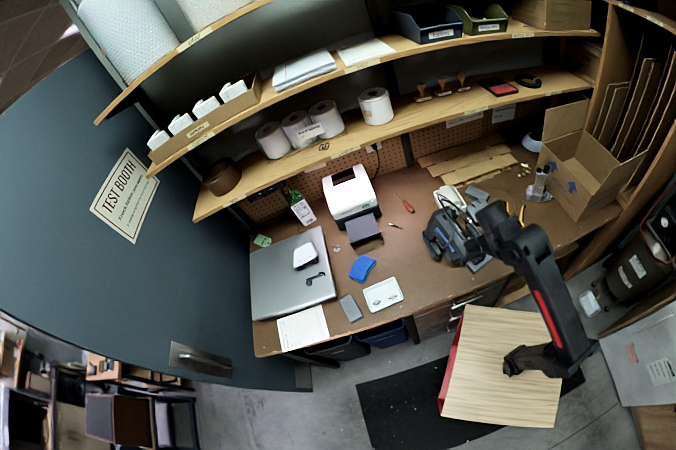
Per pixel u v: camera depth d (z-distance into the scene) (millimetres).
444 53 847
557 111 774
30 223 314
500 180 1067
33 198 325
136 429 1101
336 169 1183
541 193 907
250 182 878
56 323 343
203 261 1031
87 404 1071
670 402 471
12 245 255
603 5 533
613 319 1225
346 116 931
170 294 794
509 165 1095
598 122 810
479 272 890
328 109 791
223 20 414
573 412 1043
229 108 613
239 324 1152
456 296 898
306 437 1468
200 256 1020
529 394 623
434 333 1439
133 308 616
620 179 666
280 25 659
